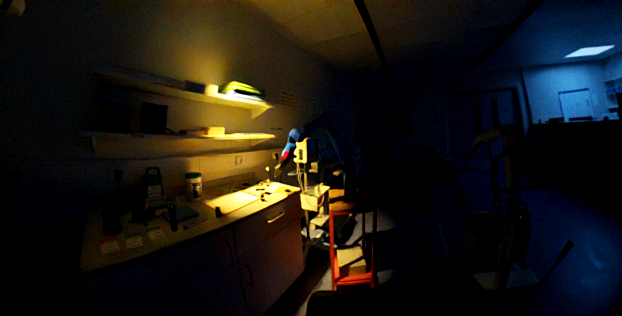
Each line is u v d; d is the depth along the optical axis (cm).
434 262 101.7
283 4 146.6
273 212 88.8
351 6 153.5
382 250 132.4
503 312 13.6
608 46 117.8
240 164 122.4
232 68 134.0
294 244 98.7
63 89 30.9
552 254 54.2
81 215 28.1
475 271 69.7
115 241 25.7
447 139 358.9
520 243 45.3
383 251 130.6
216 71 119.2
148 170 62.6
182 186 81.1
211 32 115.3
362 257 102.5
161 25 78.8
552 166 189.7
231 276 52.3
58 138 27.1
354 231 172.7
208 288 40.9
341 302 29.7
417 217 186.9
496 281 49.3
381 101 437.2
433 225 160.5
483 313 17.5
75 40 34.9
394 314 28.1
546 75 255.1
